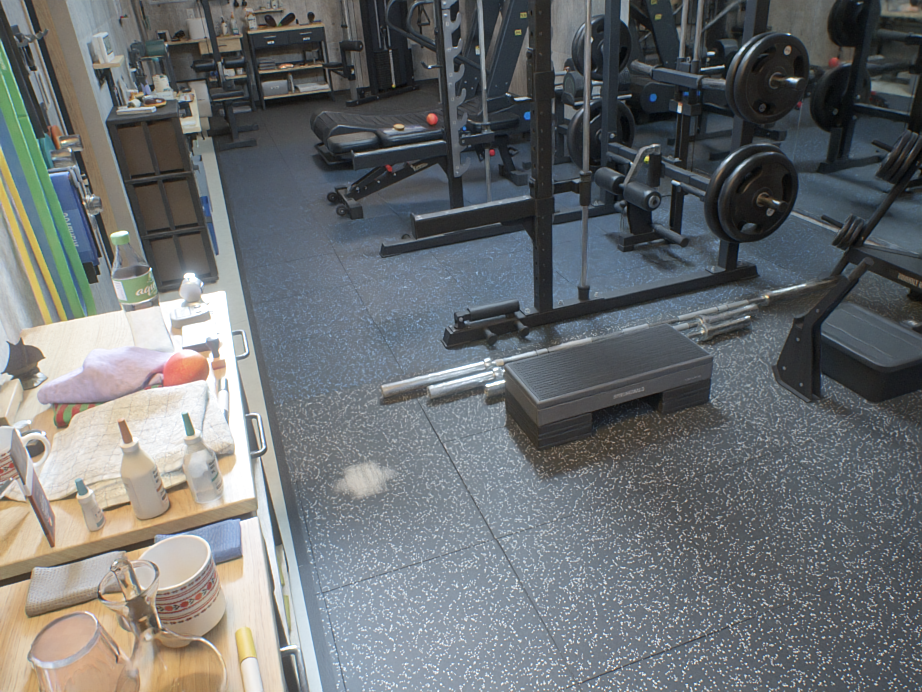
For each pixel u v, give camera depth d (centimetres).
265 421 266.6
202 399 113.1
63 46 304.2
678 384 248.8
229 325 146.1
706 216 315.3
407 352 305.5
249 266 404.9
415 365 295.5
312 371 296.8
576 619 179.6
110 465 101.5
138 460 92.5
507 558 199.3
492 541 205.1
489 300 345.1
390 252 403.1
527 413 242.4
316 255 413.0
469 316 305.4
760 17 288.0
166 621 75.5
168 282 381.0
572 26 613.7
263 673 73.9
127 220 342.8
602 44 401.3
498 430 251.9
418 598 188.8
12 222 146.3
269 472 239.8
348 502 223.9
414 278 374.4
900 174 298.1
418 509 219.0
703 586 186.0
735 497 214.3
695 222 419.0
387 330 324.6
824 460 226.4
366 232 441.7
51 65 305.7
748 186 305.4
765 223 317.4
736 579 187.3
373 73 826.3
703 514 209.0
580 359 251.8
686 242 360.0
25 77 171.1
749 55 280.7
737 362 280.9
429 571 196.8
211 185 561.1
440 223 281.3
